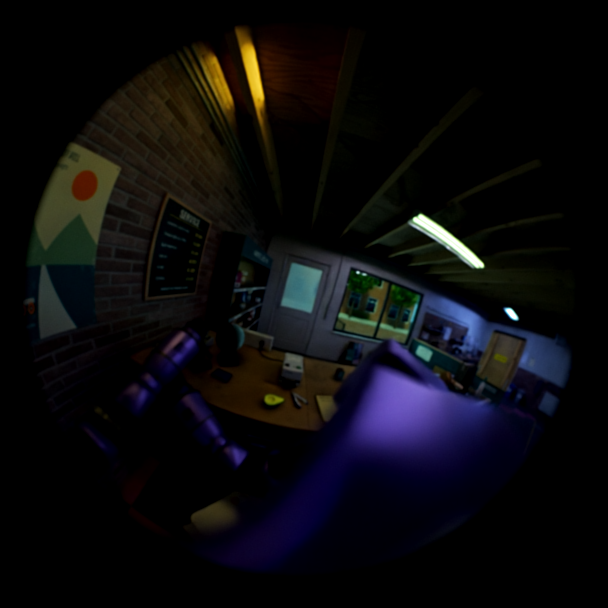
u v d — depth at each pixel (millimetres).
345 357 2834
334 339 2992
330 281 2847
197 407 333
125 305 417
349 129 626
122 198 258
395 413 69
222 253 1143
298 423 506
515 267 675
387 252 2552
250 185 1262
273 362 959
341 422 64
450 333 3041
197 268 925
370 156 812
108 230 253
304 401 641
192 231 755
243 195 1219
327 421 71
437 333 3023
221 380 625
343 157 918
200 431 281
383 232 1832
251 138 839
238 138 731
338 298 2889
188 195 616
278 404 593
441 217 1087
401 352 224
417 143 439
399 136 529
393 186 1040
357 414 70
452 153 412
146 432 449
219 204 938
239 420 508
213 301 1192
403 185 968
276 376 811
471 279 1726
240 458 272
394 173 754
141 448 349
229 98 385
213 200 852
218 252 1141
